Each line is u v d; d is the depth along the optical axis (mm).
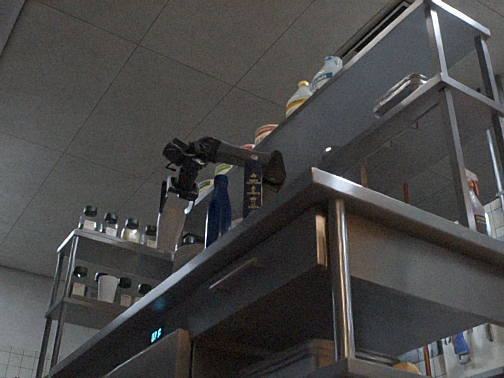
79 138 4315
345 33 3481
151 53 3634
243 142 4319
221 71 3747
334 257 1318
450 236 1522
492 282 1614
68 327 6070
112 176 4694
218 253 1618
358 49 3790
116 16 3409
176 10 3367
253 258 1471
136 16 3406
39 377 2802
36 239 5536
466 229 1557
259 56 3639
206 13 3380
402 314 1573
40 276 6140
